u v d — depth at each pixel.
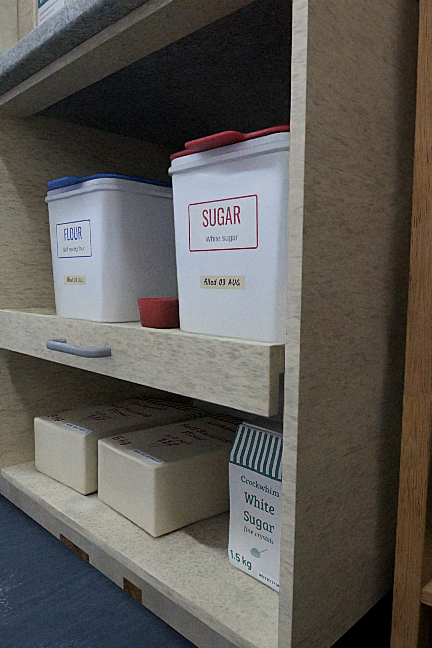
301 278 0.467
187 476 0.788
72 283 0.937
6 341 0.950
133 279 0.890
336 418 0.530
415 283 0.555
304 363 0.480
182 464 0.781
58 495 0.910
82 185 0.882
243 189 0.618
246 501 0.660
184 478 0.784
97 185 0.842
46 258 1.070
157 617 0.754
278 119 1.055
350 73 0.501
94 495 0.912
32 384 1.068
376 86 0.540
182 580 0.656
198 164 0.663
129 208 0.867
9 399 1.034
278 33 0.684
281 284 0.595
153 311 0.763
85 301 0.913
